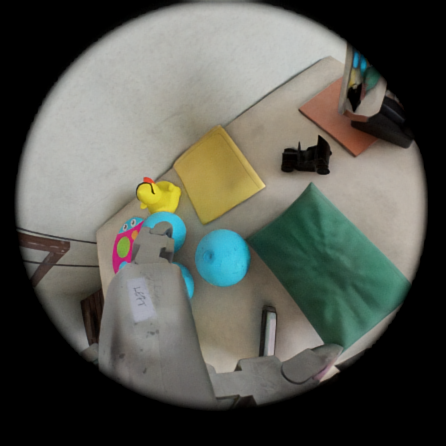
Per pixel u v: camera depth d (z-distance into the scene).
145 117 0.342
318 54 0.358
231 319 0.299
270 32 0.289
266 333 0.252
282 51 0.329
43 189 0.359
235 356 0.277
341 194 0.277
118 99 0.292
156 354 0.051
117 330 0.053
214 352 0.294
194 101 0.356
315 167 0.290
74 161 0.347
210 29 0.255
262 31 0.283
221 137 0.401
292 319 0.259
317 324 0.194
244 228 0.334
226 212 0.360
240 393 0.061
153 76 0.286
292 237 0.224
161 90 0.312
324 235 0.205
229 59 0.310
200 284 0.342
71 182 0.384
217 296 0.321
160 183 0.424
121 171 0.425
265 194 0.334
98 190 0.440
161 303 0.068
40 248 0.469
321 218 0.215
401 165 0.244
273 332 0.219
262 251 0.253
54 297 0.851
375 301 0.165
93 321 0.843
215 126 0.425
